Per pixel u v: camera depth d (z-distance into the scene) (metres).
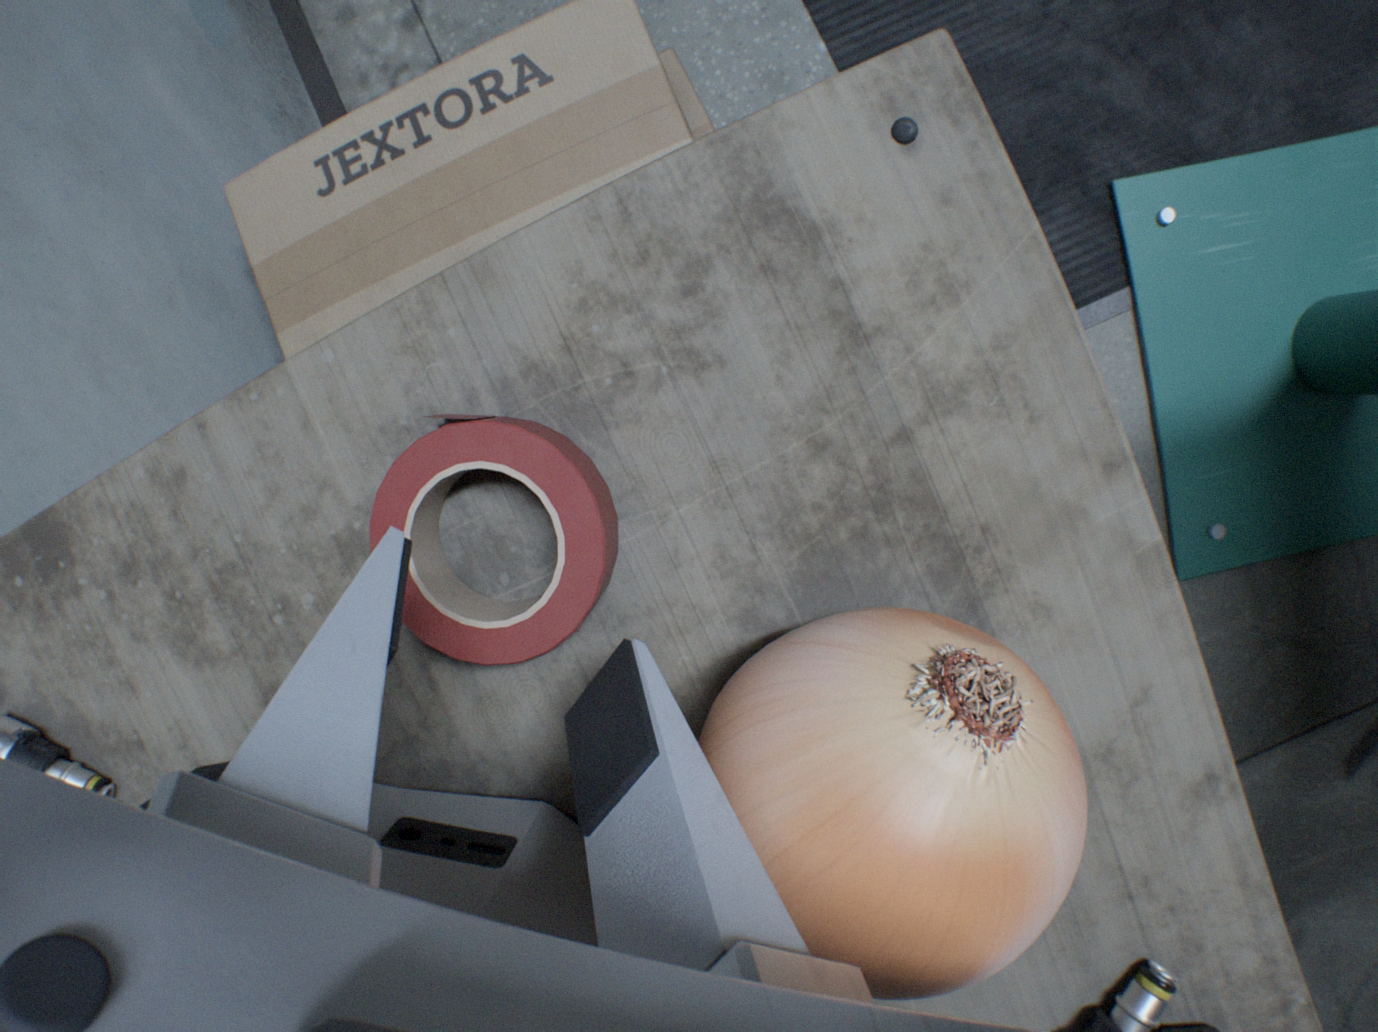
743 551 0.199
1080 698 0.193
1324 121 0.813
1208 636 0.907
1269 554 0.872
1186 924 0.197
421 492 0.188
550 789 0.214
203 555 0.218
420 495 0.188
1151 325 0.858
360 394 0.206
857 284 0.187
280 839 0.075
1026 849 0.126
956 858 0.124
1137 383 0.882
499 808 0.199
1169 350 0.859
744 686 0.156
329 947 0.055
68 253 0.419
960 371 0.187
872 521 0.194
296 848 0.076
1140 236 0.847
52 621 0.229
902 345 0.188
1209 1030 0.196
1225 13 0.812
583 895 0.183
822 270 0.188
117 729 0.230
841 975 0.107
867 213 0.185
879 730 0.132
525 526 0.205
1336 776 0.907
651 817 0.133
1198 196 0.832
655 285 0.193
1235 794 0.191
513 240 0.196
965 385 0.187
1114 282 0.869
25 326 0.372
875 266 0.186
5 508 0.324
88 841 0.050
